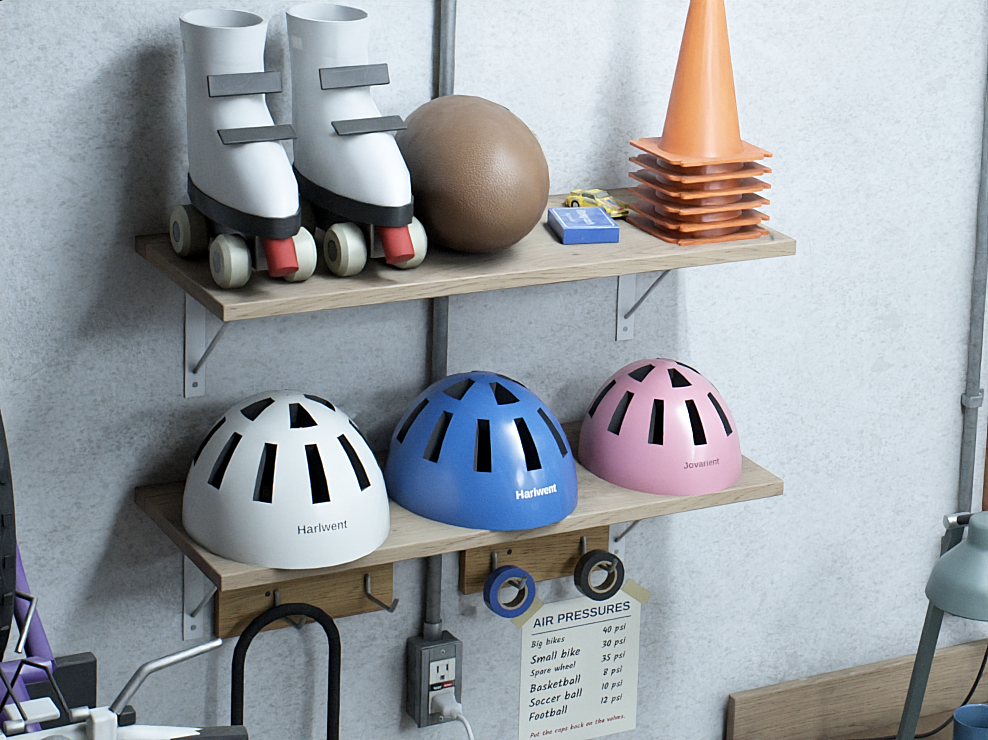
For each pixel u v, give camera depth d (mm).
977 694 3826
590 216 3169
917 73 3598
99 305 3049
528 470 3232
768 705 3629
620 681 3533
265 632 3242
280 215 2836
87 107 2996
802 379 3596
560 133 3324
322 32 2971
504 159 2958
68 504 3076
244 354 3156
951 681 3795
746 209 3233
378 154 2927
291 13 3001
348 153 2934
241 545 2913
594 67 3332
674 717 3592
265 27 2941
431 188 2965
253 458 2932
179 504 3069
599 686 3517
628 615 3519
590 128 3346
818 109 3524
